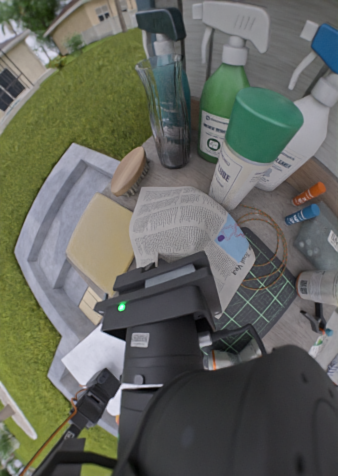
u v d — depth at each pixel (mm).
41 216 1017
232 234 197
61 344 870
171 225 182
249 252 208
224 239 199
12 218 1097
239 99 58
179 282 78
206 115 151
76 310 1100
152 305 77
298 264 219
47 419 835
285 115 52
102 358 343
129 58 1258
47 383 859
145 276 96
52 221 1132
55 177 1038
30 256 1044
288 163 143
